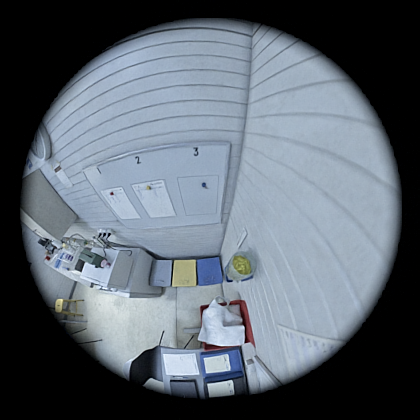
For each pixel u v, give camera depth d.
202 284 0.998
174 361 0.281
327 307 0.069
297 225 0.176
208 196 0.596
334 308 0.056
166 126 0.315
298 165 0.157
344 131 0.053
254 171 0.346
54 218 0.296
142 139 0.329
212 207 0.667
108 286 0.451
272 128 0.203
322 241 0.115
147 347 0.541
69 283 0.677
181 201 0.597
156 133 0.326
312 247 0.134
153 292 0.995
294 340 0.093
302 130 0.123
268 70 0.117
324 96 0.053
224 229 0.919
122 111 0.222
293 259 0.180
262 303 0.280
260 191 0.326
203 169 0.468
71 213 0.470
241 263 0.392
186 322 0.923
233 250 0.703
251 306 0.365
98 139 0.260
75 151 0.238
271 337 0.171
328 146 0.086
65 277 0.644
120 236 0.846
